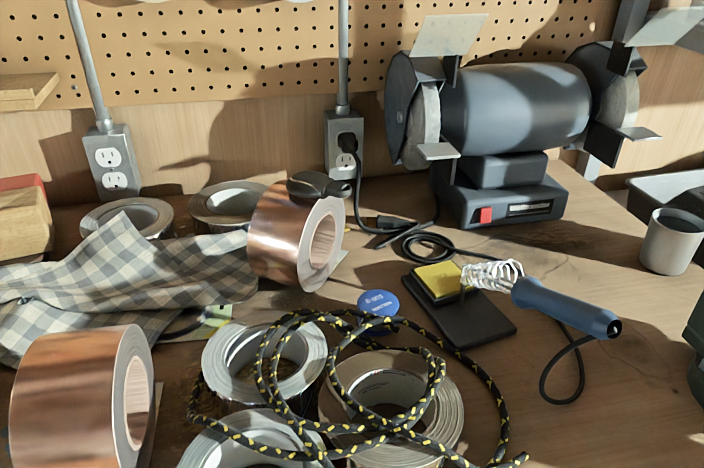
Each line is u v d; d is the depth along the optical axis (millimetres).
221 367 473
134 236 635
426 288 623
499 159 742
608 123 746
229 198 768
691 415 495
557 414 494
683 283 665
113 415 362
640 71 711
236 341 510
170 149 808
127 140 755
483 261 700
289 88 770
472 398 509
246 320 526
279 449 399
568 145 831
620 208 824
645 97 949
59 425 355
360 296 590
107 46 687
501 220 765
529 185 780
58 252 708
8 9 641
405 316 607
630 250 726
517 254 715
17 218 641
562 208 779
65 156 779
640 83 931
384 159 901
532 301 464
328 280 662
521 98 687
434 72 650
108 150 737
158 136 793
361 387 477
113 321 583
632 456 458
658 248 663
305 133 843
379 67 783
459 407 441
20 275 643
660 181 965
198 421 426
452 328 577
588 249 727
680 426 484
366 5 730
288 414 414
